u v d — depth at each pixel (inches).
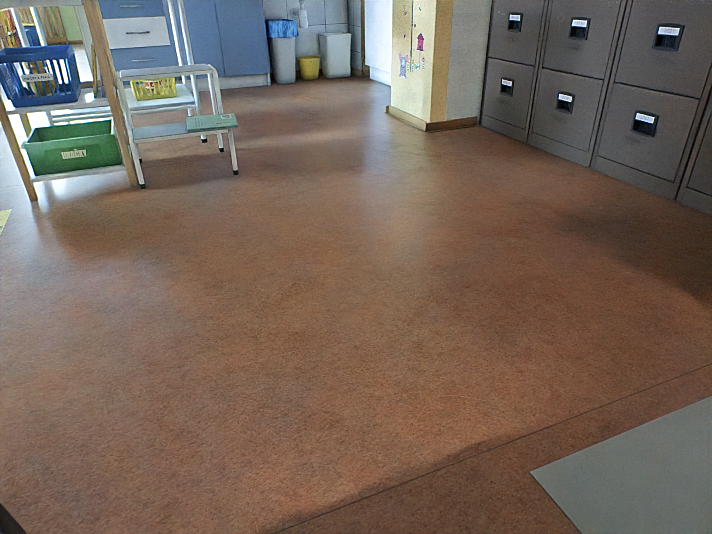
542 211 71.99
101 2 134.47
